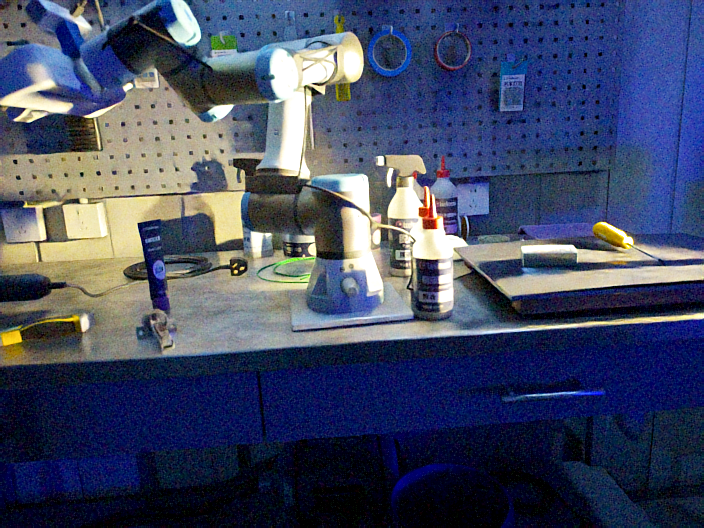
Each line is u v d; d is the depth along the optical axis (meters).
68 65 0.662
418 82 1.311
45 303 0.998
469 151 1.359
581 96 1.347
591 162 1.388
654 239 1.066
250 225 0.901
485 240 1.272
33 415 0.757
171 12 0.642
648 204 1.476
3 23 1.217
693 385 0.822
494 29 1.295
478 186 1.394
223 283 1.078
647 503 1.692
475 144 1.356
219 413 0.776
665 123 1.427
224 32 1.250
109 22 1.275
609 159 1.390
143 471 1.555
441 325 0.786
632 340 0.770
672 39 1.377
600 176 1.448
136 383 0.757
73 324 0.814
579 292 0.774
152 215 1.387
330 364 0.745
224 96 0.699
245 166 1.270
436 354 0.753
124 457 1.540
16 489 1.544
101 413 0.763
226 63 0.682
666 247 0.989
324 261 0.836
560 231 1.318
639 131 1.427
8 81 0.609
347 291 0.786
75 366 0.719
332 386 0.779
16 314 0.940
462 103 1.330
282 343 0.747
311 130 1.281
